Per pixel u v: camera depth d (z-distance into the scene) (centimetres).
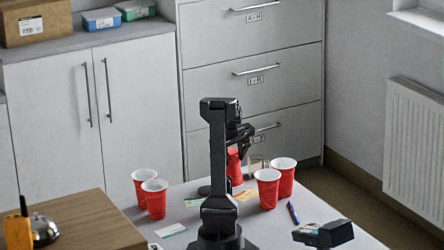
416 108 376.7
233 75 423.9
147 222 271.9
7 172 384.8
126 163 411.4
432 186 378.5
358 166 443.9
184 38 404.8
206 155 432.1
